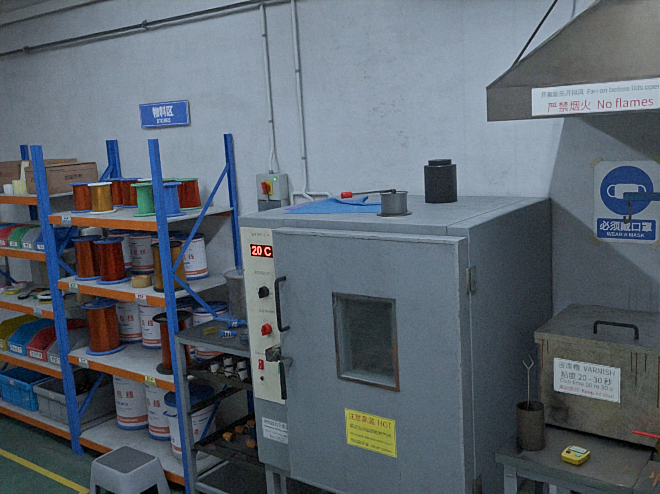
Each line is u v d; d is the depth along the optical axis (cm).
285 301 240.8
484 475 220.1
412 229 211.7
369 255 215.2
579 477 194.4
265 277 253.7
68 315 475.9
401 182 293.9
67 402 398.4
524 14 249.6
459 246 196.5
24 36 445.7
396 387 218.0
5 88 471.1
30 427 443.6
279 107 327.3
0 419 459.5
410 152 288.6
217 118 353.7
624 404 207.0
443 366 206.1
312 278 231.2
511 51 254.9
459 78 269.3
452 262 197.8
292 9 309.7
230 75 342.7
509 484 210.7
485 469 220.4
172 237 371.3
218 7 332.7
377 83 292.2
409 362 213.4
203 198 371.2
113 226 340.1
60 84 431.5
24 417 433.9
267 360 248.1
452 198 257.2
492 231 213.7
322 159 317.4
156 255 336.1
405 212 232.8
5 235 426.0
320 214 247.3
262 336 260.4
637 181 236.5
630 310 235.4
